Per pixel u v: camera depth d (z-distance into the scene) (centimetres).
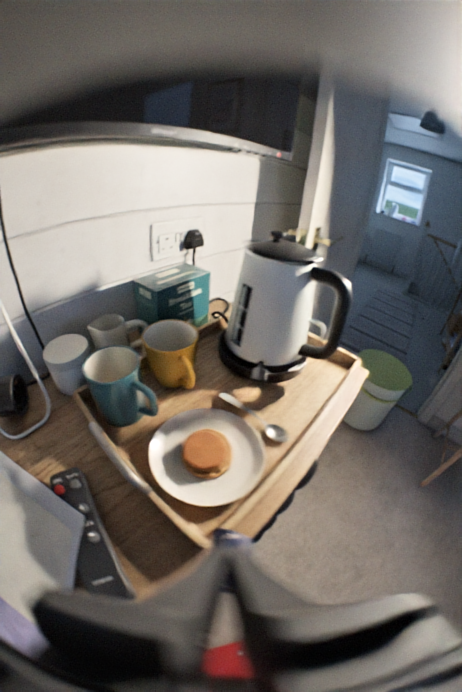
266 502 28.2
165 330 43.3
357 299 288.4
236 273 80.4
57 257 37.7
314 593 64.5
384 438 129.5
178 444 33.1
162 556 21.3
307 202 62.7
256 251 37.0
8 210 27.1
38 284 36.8
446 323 223.1
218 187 58.2
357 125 62.9
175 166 46.6
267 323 40.6
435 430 132.7
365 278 360.5
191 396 41.2
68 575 16.2
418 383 171.2
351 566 72.8
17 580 13.2
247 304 40.9
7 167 23.4
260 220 77.1
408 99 135.9
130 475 23.3
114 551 20.6
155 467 28.7
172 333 43.9
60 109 17.1
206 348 52.0
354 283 333.9
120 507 25.3
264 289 38.3
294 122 46.2
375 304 282.1
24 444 28.9
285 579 70.2
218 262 71.6
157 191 46.8
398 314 268.3
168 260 57.9
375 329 232.1
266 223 80.2
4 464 25.1
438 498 94.2
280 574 72.1
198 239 57.6
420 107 141.0
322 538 84.7
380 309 272.5
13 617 8.9
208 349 51.8
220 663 39.1
